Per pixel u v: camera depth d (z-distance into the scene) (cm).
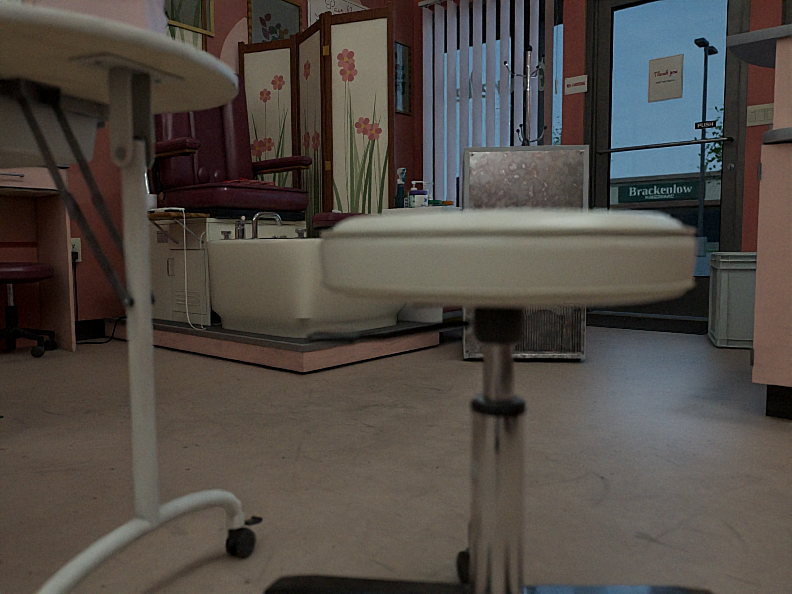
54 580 67.2
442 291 44.2
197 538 103.0
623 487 123.4
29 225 301.5
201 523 108.6
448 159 487.1
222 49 379.2
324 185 342.4
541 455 142.4
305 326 249.1
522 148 247.5
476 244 43.1
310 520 109.5
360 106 331.6
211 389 210.2
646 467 134.4
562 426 165.0
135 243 75.3
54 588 66.5
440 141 497.1
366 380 222.7
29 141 84.8
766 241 164.9
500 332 57.4
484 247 43.0
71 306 286.3
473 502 60.3
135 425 77.2
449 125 485.8
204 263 288.0
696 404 186.7
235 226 269.2
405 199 316.0
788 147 160.4
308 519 109.9
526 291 43.0
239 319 270.4
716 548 98.5
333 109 337.0
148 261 76.7
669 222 48.8
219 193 283.1
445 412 179.5
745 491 121.1
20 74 76.9
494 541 58.9
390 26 321.8
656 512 111.9
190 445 151.2
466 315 254.6
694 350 280.8
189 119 323.8
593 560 95.0
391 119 325.5
